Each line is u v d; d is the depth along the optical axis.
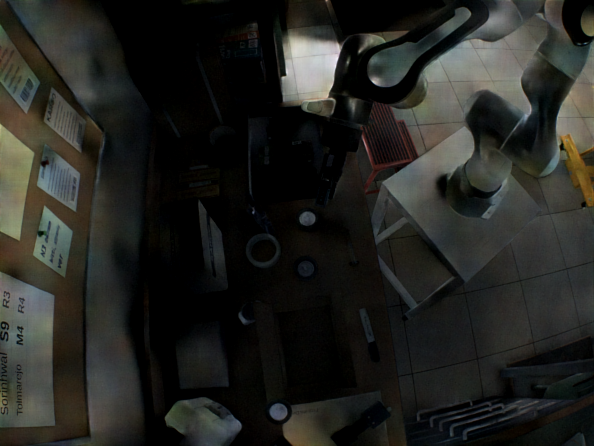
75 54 0.651
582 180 1.775
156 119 1.037
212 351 0.824
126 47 0.882
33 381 0.413
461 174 0.958
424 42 0.524
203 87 0.950
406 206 1.059
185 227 0.939
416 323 1.669
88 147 0.686
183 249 0.926
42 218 0.514
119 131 0.866
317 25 2.505
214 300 0.926
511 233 1.000
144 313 0.853
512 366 1.498
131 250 0.871
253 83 1.162
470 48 2.345
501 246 0.987
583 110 2.091
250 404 0.819
